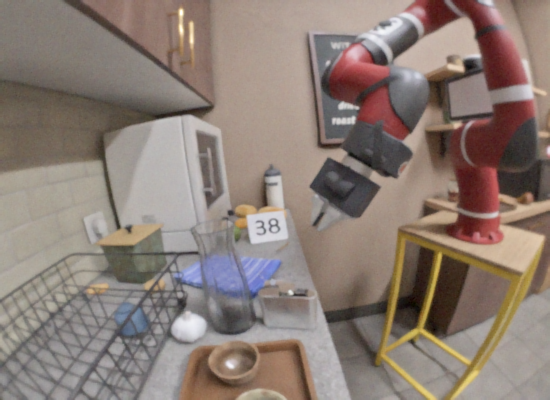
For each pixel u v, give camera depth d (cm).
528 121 28.6
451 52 96.6
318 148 108.0
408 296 133.0
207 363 26.8
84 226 50.4
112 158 58.8
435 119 106.3
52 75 31.5
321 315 37.0
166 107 87.7
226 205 97.5
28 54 20.2
